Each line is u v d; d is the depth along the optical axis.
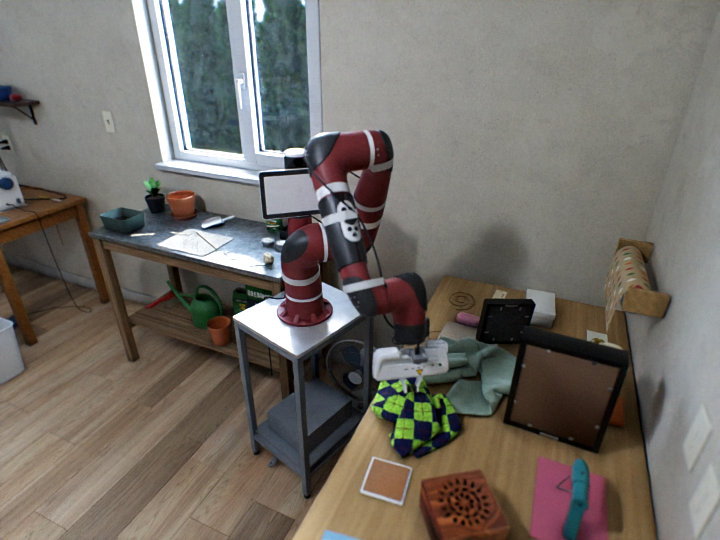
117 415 2.221
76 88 2.524
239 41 2.070
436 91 1.752
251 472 1.942
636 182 1.607
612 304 1.362
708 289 0.969
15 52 2.599
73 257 3.235
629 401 1.297
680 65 1.422
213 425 2.169
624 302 1.250
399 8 1.682
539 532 0.954
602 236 1.729
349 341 2.040
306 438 1.686
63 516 1.760
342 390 2.194
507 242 1.891
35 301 3.135
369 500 1.018
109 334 2.805
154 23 2.239
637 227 1.667
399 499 1.012
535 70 1.588
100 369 2.518
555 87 1.585
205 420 2.197
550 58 1.555
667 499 0.951
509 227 1.861
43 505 1.800
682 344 1.054
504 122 1.700
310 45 1.943
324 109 1.973
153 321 2.485
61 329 2.847
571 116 1.603
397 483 1.048
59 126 2.712
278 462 1.987
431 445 1.136
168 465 1.969
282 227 2.226
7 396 2.328
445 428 1.177
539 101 1.624
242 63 2.111
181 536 1.695
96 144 2.648
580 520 0.919
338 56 1.850
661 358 1.184
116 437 2.101
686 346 1.026
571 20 1.487
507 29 1.570
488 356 1.441
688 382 0.971
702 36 1.373
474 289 1.850
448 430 1.169
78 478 1.909
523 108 1.654
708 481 0.779
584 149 1.630
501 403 1.286
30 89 2.679
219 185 2.398
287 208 1.496
